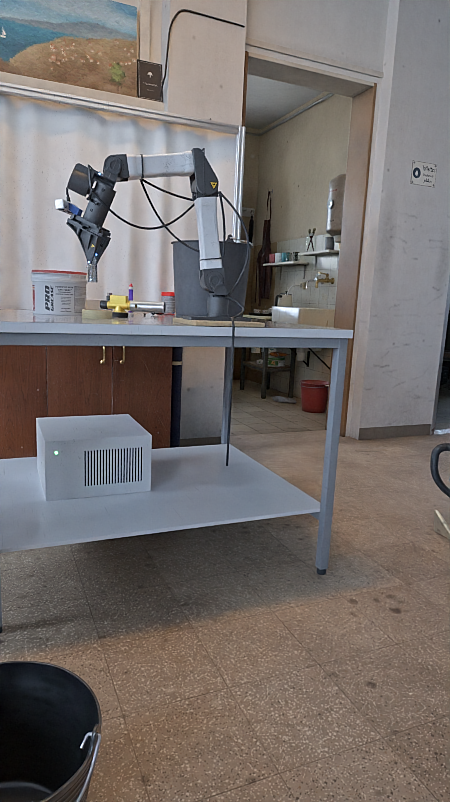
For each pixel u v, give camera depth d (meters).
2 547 1.435
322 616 1.587
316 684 1.303
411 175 3.453
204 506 1.783
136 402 2.673
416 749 1.124
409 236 3.540
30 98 2.031
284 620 1.559
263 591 1.709
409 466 3.133
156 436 2.749
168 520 1.658
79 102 2.055
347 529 2.212
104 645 1.411
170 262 2.366
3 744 0.993
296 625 1.537
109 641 1.428
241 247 1.865
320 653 1.419
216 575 1.795
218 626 1.516
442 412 4.824
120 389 2.629
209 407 3.215
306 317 4.433
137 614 1.555
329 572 1.850
